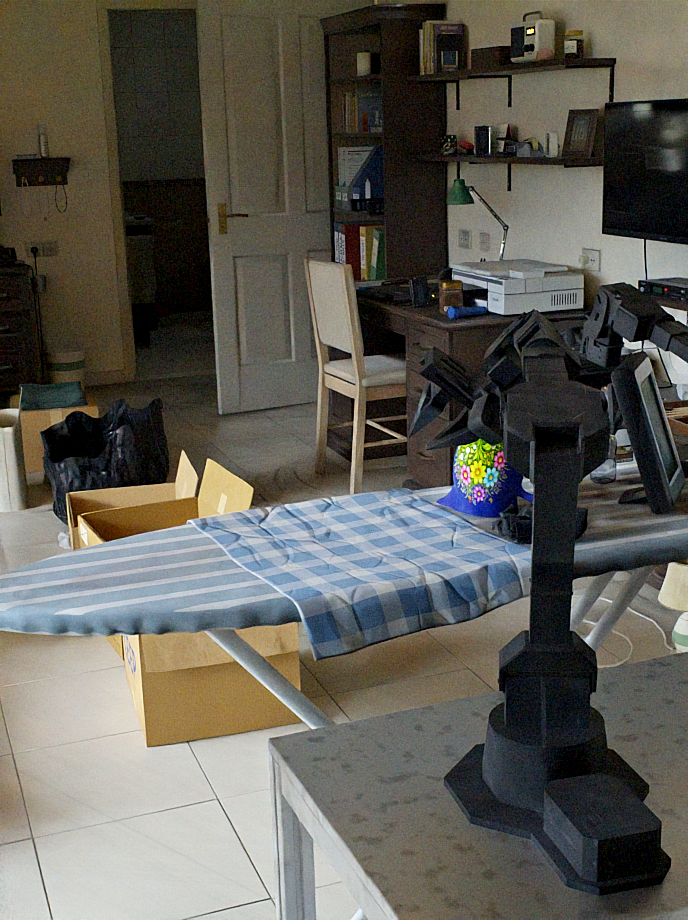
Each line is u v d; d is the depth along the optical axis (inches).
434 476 186.20
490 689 129.44
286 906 59.89
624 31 172.03
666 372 169.74
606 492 73.30
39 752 119.08
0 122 271.01
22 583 61.27
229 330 252.78
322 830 52.99
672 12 161.50
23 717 126.29
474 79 215.54
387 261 229.39
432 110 225.54
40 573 62.59
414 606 59.35
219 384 254.66
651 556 64.17
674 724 59.27
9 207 275.78
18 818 107.63
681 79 161.39
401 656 138.10
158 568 62.80
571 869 47.44
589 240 186.85
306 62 248.40
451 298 183.05
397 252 229.66
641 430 67.49
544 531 47.52
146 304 340.30
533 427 45.72
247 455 225.07
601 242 183.81
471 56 198.84
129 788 112.02
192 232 399.71
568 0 184.46
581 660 50.98
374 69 250.41
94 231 283.34
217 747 119.02
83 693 131.31
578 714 52.19
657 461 67.73
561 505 46.75
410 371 190.09
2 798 110.97
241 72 242.38
